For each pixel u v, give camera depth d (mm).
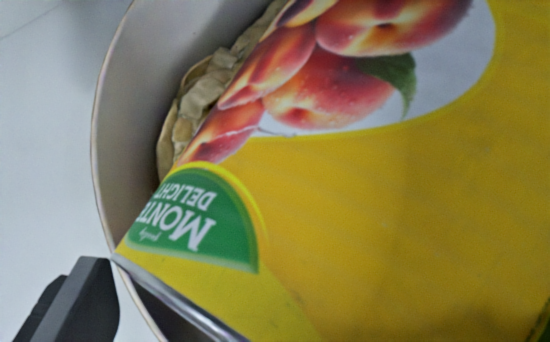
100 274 107
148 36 164
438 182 71
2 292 198
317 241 74
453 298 67
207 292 78
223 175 90
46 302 106
